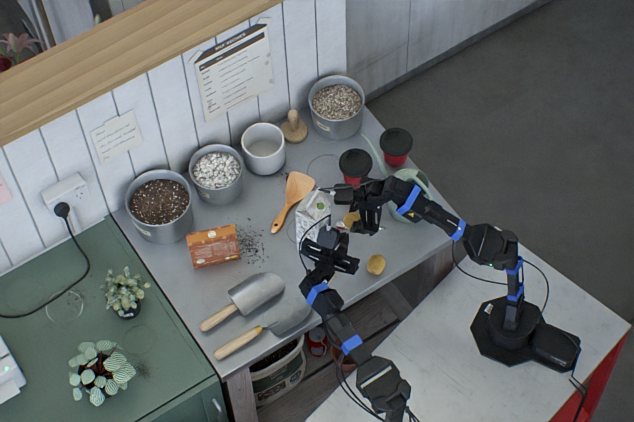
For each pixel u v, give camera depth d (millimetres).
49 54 3048
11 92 2990
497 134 4642
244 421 3548
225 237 3249
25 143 3014
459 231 3049
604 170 4545
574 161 4570
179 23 3089
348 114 3505
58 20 4116
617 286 4294
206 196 3415
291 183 3472
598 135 4627
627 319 4227
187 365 3201
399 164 3478
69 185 3197
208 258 3319
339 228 3397
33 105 2967
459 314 3455
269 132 3509
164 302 3298
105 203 3403
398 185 2994
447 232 3056
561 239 4398
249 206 3448
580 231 4413
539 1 4929
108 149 3221
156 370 3196
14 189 3122
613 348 3428
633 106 4692
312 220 3174
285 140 3558
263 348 3220
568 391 3326
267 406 3926
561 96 4726
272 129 3489
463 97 4736
